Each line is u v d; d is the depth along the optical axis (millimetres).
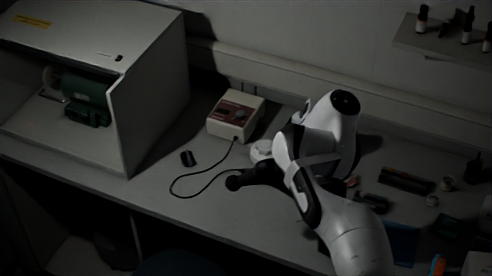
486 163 2105
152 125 2141
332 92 1392
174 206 2019
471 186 2042
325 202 1233
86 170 2134
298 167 1296
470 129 1999
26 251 2705
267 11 2109
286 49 2180
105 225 2586
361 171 2100
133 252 2695
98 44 1987
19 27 2069
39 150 2204
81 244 2896
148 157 2168
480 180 2059
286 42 2160
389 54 2013
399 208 1990
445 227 1925
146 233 2287
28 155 2188
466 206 1987
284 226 1955
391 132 2199
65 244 2897
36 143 2201
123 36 2012
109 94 1847
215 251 3000
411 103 2036
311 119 1444
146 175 2112
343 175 1393
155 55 2024
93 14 2104
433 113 2023
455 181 2059
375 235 1171
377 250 1147
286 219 1973
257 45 2223
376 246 1153
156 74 2066
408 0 1859
